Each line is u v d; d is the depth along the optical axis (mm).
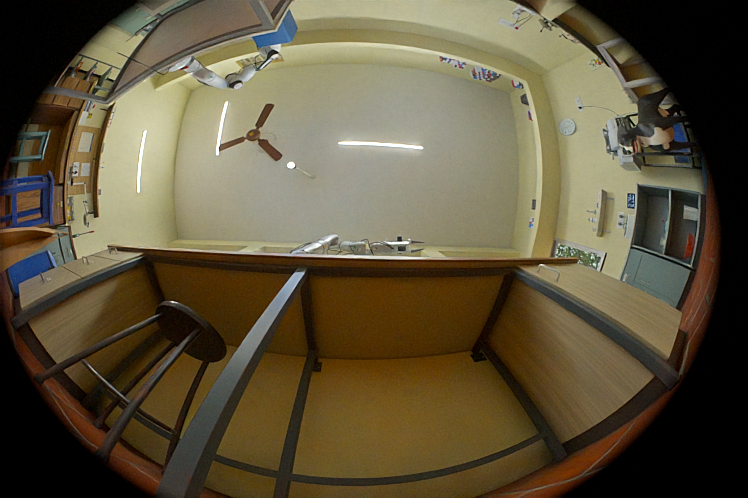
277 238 2934
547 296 431
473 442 281
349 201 2790
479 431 323
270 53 759
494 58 1239
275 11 279
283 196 2752
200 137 2387
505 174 2644
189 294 680
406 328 722
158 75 1079
